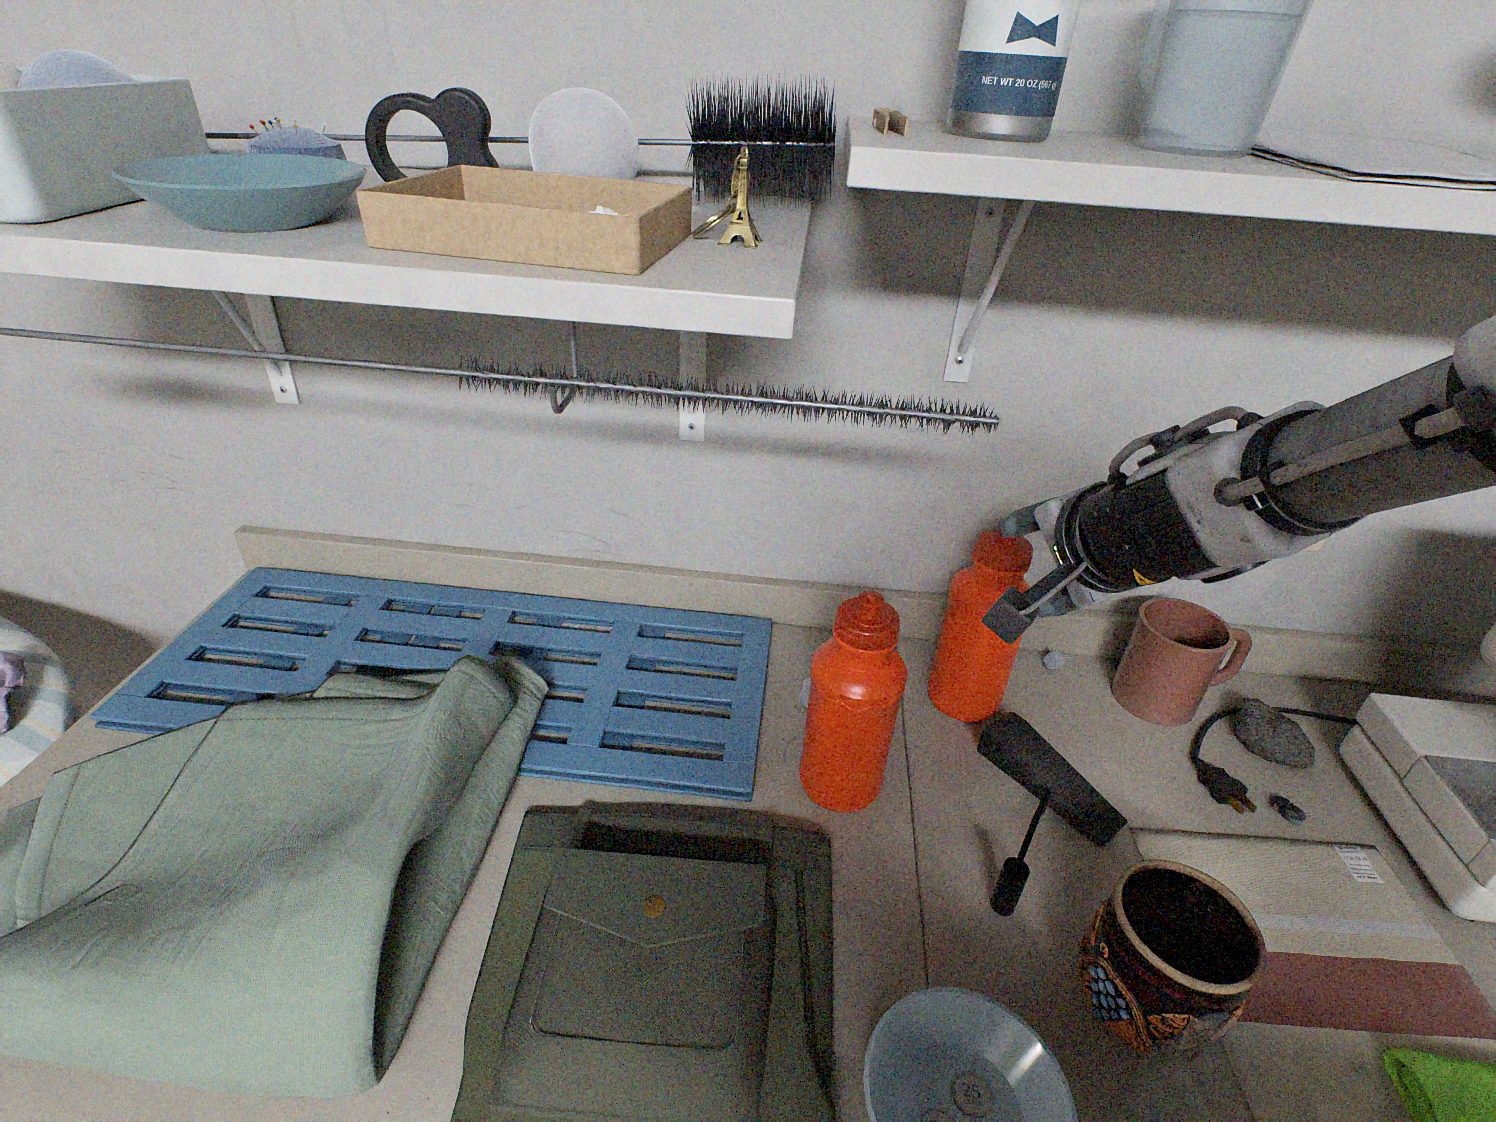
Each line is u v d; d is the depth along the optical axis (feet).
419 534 2.762
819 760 2.020
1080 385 2.257
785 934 1.739
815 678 1.922
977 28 1.504
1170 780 2.254
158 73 2.037
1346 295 2.061
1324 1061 1.625
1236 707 2.530
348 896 1.478
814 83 1.913
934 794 2.164
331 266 1.271
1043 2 1.439
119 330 2.443
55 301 2.410
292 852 1.677
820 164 1.823
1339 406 0.977
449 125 1.647
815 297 2.191
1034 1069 1.526
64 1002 1.393
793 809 2.094
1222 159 1.508
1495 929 1.912
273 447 2.623
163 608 3.071
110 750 2.131
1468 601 2.520
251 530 2.774
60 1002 1.393
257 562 2.823
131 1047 1.376
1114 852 2.037
